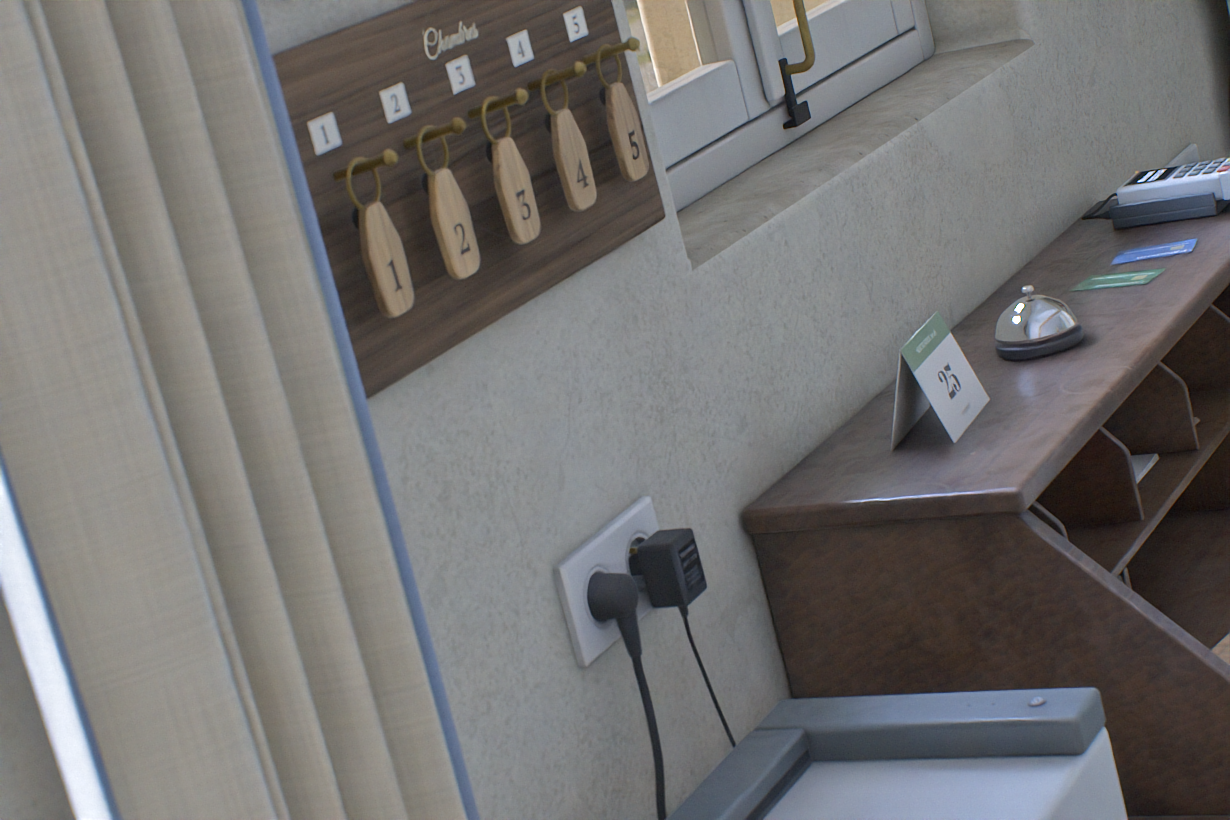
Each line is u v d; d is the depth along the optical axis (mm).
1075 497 2517
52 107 1337
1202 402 2813
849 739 1967
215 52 1484
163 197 1457
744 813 1885
